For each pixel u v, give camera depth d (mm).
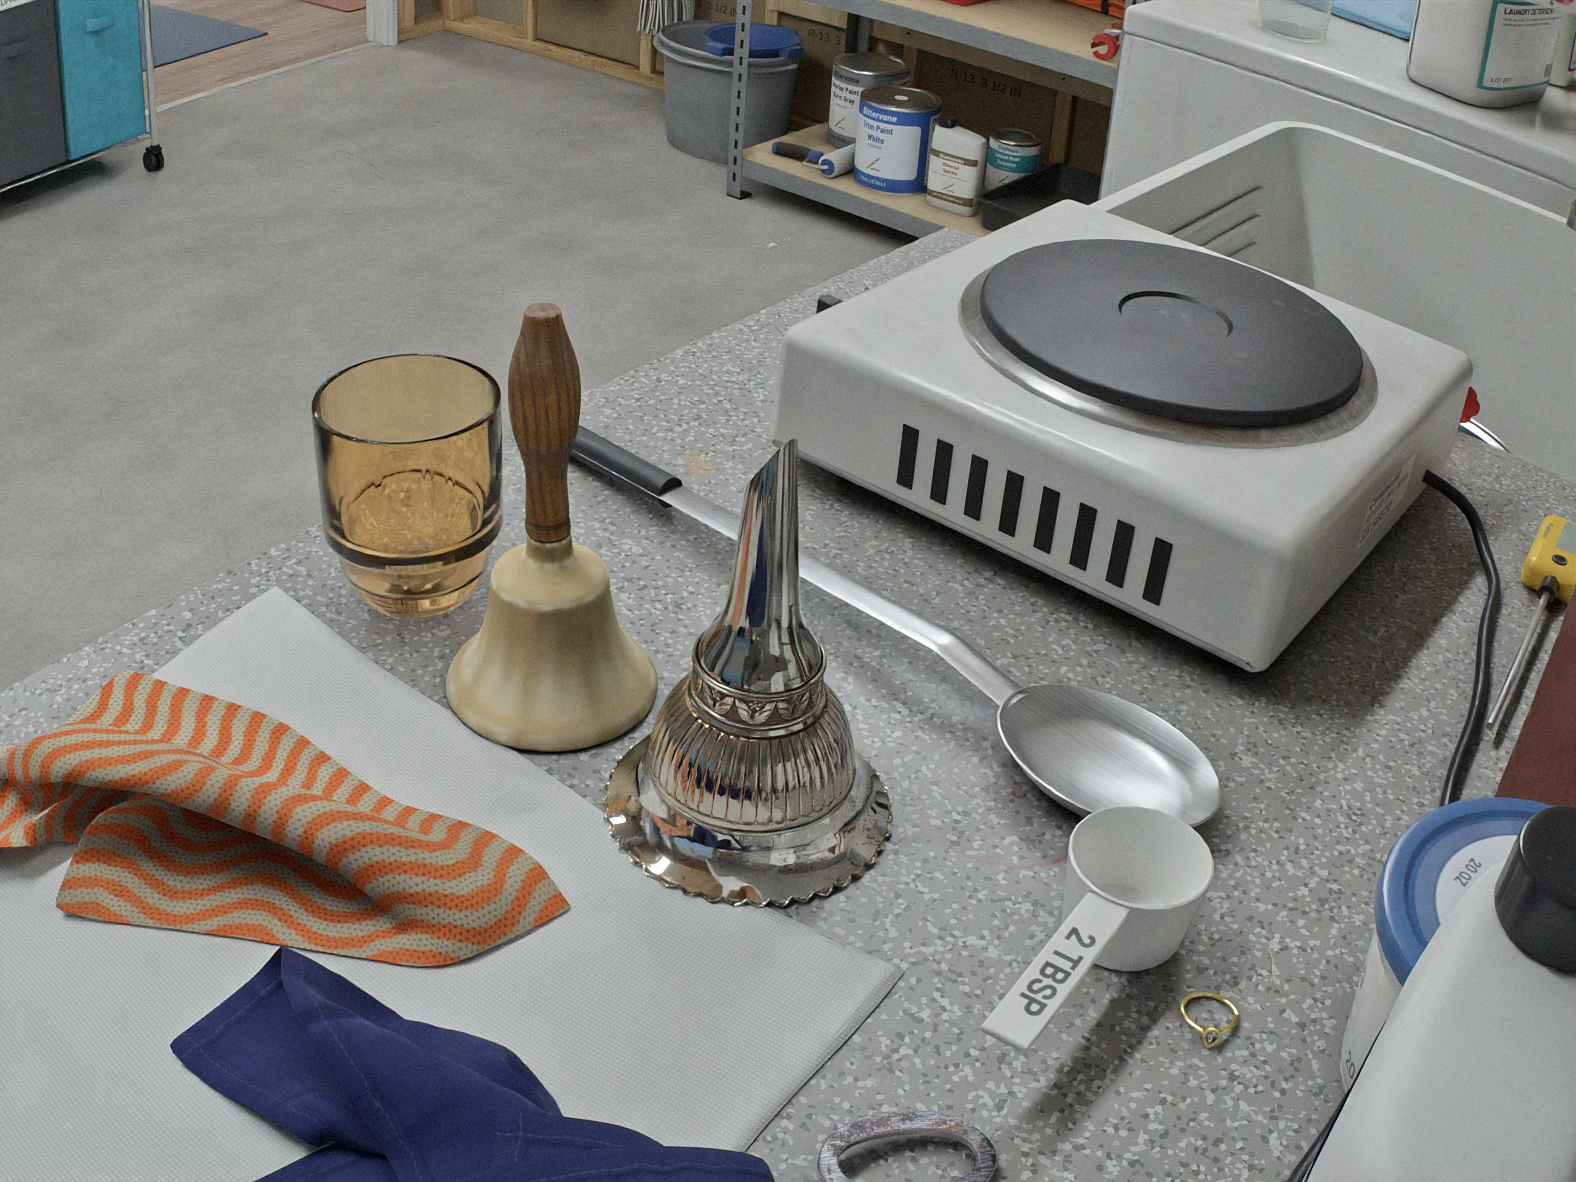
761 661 538
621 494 763
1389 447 697
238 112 3913
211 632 656
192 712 612
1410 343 785
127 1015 488
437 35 4508
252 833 561
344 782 587
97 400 2655
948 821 595
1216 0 1691
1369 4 1719
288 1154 452
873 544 741
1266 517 632
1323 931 555
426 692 636
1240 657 653
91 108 3352
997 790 610
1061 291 765
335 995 489
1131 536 664
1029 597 715
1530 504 818
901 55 3620
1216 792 591
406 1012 503
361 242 3232
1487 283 1415
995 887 568
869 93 3287
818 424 751
